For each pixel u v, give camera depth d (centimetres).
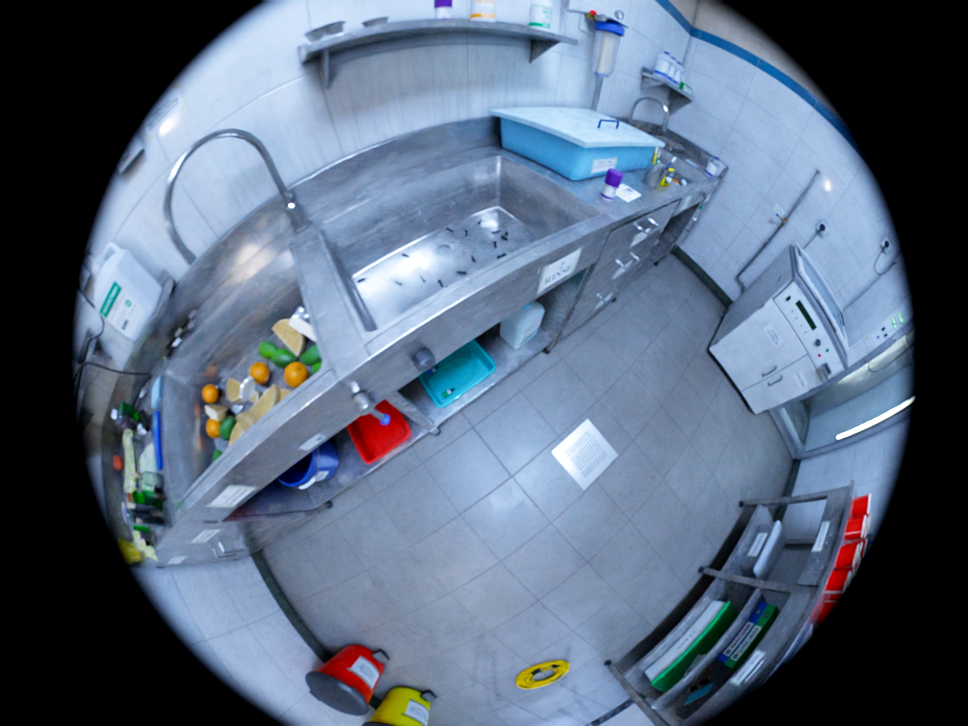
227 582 39.7
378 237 69.7
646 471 110.0
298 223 51.1
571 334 143.0
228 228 39.1
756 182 82.1
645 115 98.4
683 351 141.3
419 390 109.0
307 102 30.1
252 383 50.6
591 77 63.4
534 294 61.2
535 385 129.5
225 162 25.6
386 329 40.1
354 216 58.6
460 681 56.3
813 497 40.8
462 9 24.0
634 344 141.8
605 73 53.3
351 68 29.0
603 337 143.0
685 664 32.0
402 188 61.6
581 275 80.9
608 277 95.1
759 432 115.2
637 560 89.3
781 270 80.5
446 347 53.0
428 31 25.6
